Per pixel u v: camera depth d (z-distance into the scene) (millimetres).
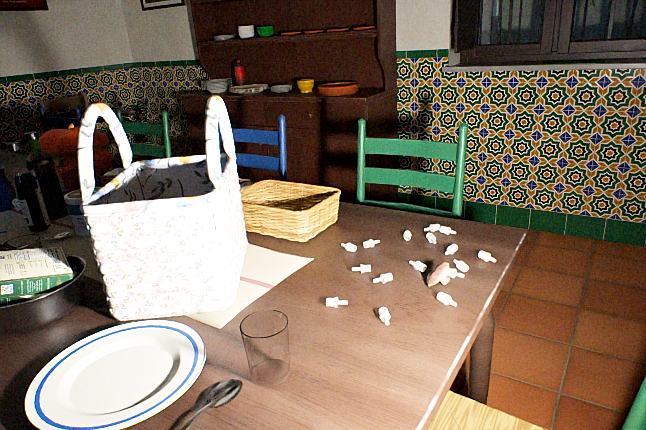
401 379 691
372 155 2878
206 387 704
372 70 3075
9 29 3474
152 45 4152
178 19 3881
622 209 2588
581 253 2568
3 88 3487
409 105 3046
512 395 1642
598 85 2449
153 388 703
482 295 885
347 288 943
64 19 3793
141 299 872
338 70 3209
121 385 714
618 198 2580
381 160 2996
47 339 850
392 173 1641
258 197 1360
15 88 3555
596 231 2697
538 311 2095
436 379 686
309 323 839
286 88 3171
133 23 4186
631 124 2430
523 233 1124
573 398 1610
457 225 1195
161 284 865
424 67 2908
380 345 768
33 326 870
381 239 1148
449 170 3051
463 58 2980
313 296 924
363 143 1657
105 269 846
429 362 721
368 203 1709
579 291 2222
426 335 784
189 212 816
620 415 1529
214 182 842
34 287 873
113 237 826
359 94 2834
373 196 2972
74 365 753
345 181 2968
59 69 3815
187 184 1116
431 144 1538
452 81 2845
